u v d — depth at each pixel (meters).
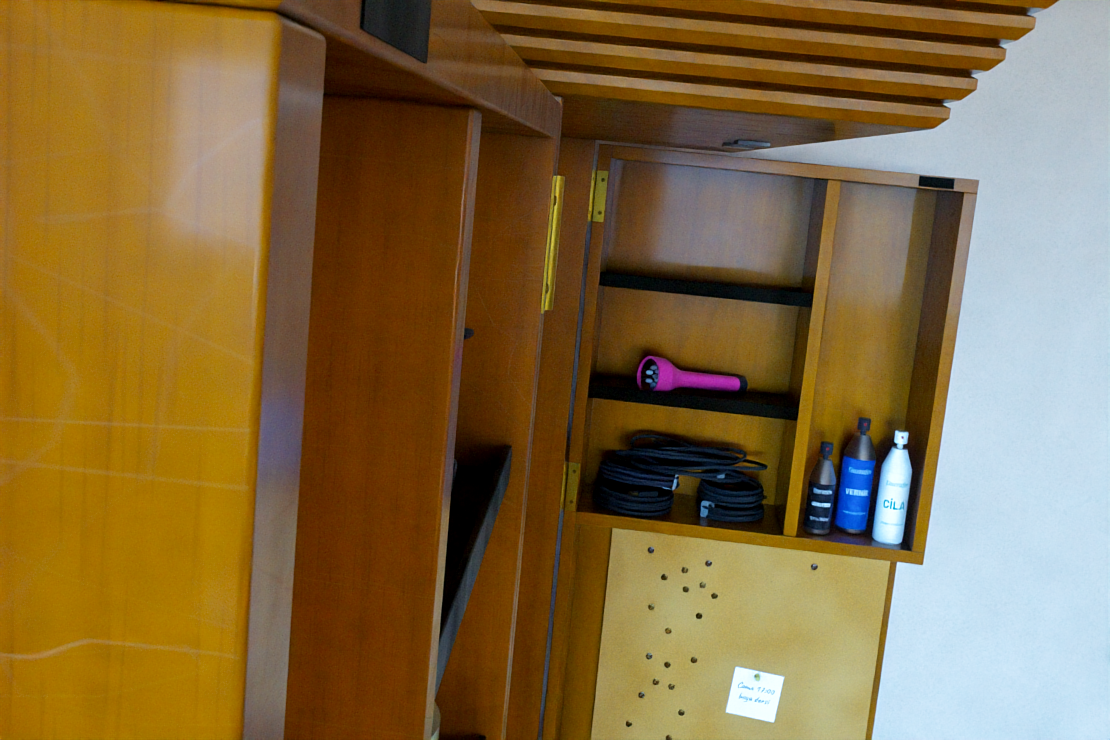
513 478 0.612
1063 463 1.860
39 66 0.105
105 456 0.110
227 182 0.106
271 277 0.109
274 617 0.123
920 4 0.562
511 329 0.601
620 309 1.809
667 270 1.794
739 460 1.733
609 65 0.591
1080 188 1.796
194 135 0.106
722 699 1.871
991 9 0.561
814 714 1.861
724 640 1.857
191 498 0.111
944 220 1.677
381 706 0.303
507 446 0.606
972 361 1.842
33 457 0.111
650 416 1.829
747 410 1.658
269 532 0.117
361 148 0.282
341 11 0.126
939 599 1.901
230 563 0.112
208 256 0.107
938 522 1.882
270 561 0.119
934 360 1.647
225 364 0.109
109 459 0.110
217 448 0.110
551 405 1.649
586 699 1.905
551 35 0.588
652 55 0.584
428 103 0.280
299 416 0.125
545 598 1.692
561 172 1.601
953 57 0.572
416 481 0.294
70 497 0.111
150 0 0.105
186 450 0.110
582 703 1.906
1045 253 1.813
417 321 0.288
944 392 1.622
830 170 1.593
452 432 0.301
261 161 0.106
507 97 0.316
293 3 0.108
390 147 0.282
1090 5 1.756
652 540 1.844
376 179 0.283
